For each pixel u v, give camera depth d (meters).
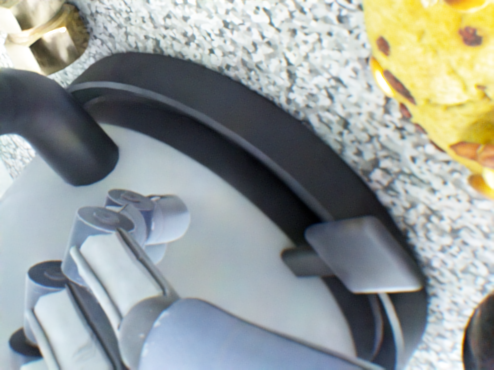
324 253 0.252
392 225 0.281
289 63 0.273
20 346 0.201
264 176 0.284
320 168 0.277
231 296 0.264
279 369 0.126
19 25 0.324
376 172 0.276
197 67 0.303
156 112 0.307
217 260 0.267
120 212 0.186
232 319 0.138
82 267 0.168
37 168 0.318
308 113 0.281
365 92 0.257
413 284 0.232
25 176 0.321
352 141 0.275
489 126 0.195
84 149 0.281
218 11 0.281
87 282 0.171
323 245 0.250
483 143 0.194
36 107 0.264
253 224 0.275
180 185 0.280
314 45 0.259
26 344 0.202
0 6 0.325
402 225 0.283
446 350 0.310
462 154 0.188
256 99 0.289
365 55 0.247
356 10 0.239
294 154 0.277
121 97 0.332
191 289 0.262
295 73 0.274
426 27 0.178
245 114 0.284
